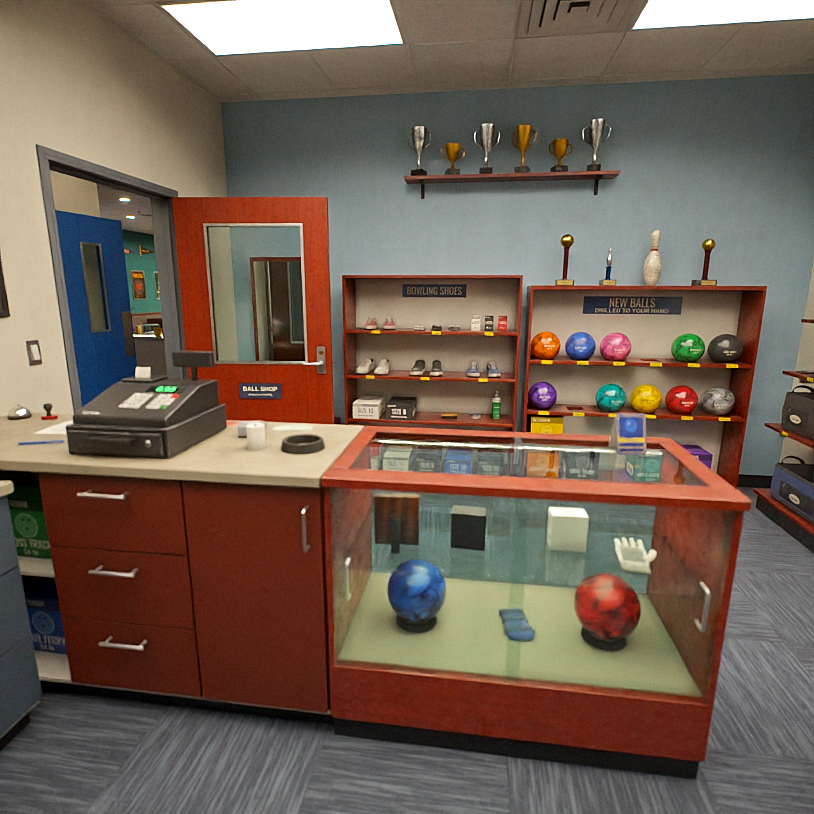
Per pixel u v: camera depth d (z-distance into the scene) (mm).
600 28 2789
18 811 1492
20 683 1674
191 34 2902
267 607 1647
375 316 4110
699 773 1619
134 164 3000
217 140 3915
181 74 3428
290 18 2733
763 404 3869
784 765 1648
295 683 1696
